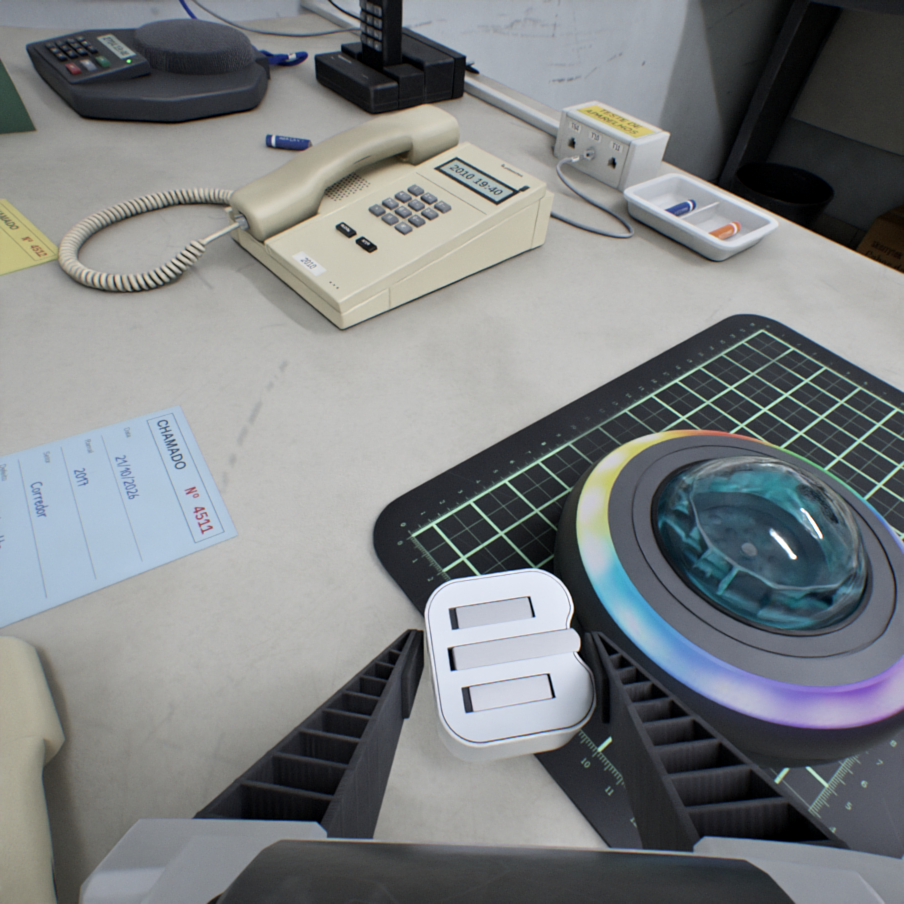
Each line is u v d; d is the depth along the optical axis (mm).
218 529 315
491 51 1236
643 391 410
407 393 396
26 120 589
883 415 413
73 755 242
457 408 390
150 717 253
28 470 330
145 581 293
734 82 1831
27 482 325
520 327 454
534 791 246
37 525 308
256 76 678
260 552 308
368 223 463
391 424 376
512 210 478
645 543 240
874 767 261
